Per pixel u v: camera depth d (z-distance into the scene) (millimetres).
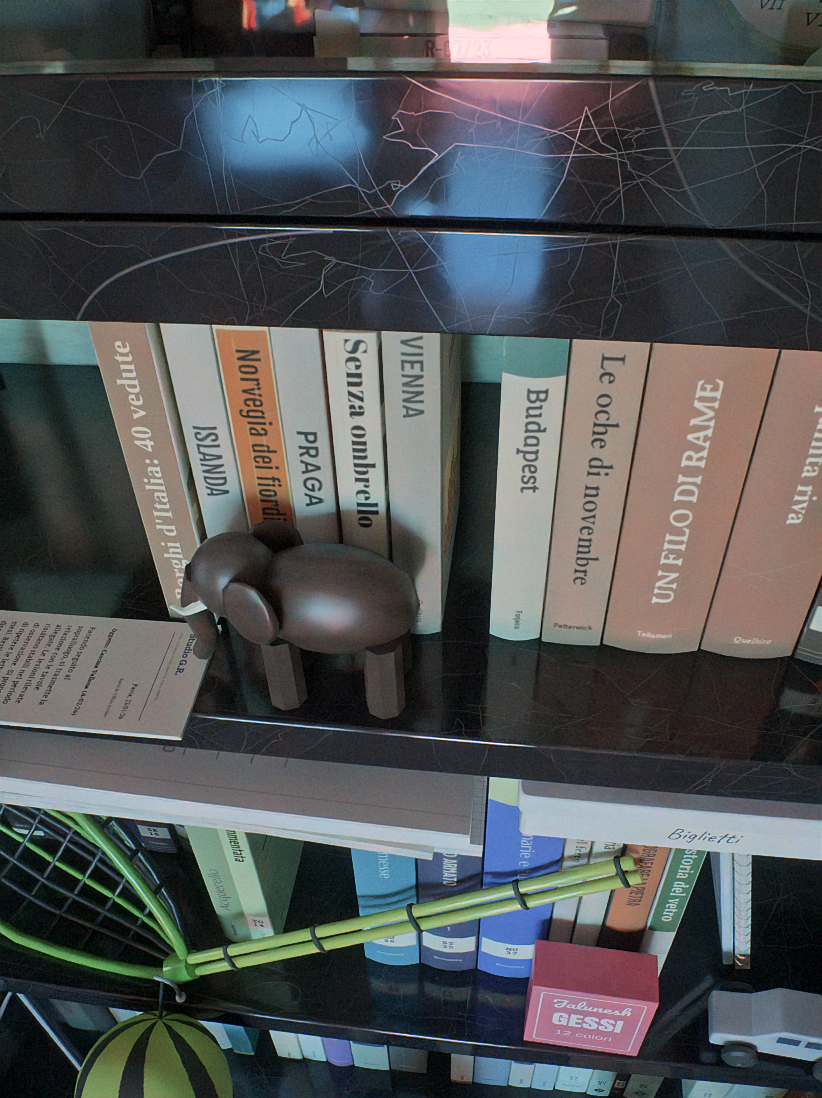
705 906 741
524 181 257
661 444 371
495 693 435
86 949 724
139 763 482
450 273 278
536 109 243
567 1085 953
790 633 436
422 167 258
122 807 482
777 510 386
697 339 282
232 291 291
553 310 282
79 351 680
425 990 695
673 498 387
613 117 242
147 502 423
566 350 352
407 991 695
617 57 496
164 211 276
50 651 458
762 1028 630
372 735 421
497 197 261
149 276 291
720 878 623
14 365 688
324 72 244
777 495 381
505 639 461
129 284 294
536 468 388
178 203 274
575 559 419
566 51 365
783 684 434
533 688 437
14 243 289
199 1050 648
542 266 273
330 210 269
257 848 637
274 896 697
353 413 381
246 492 417
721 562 413
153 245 284
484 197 261
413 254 275
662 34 377
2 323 672
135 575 504
